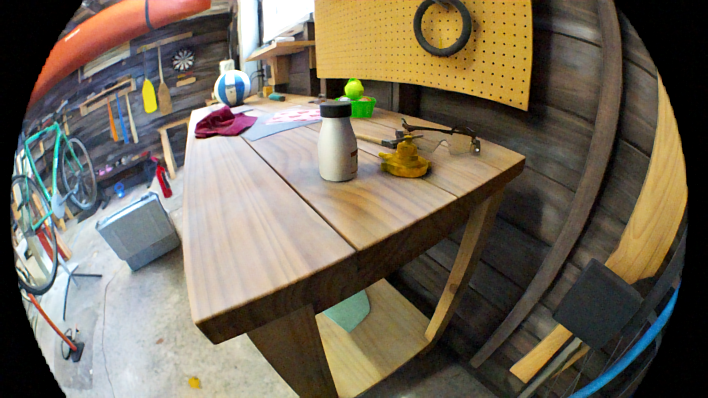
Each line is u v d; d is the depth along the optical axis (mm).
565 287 475
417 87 729
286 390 787
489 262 720
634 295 96
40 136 438
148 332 901
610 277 126
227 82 991
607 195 325
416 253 435
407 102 732
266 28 1371
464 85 483
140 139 2411
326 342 826
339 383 684
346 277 221
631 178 251
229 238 229
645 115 165
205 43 2363
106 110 1850
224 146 500
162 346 855
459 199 288
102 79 1586
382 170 342
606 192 326
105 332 792
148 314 1001
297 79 1434
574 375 419
